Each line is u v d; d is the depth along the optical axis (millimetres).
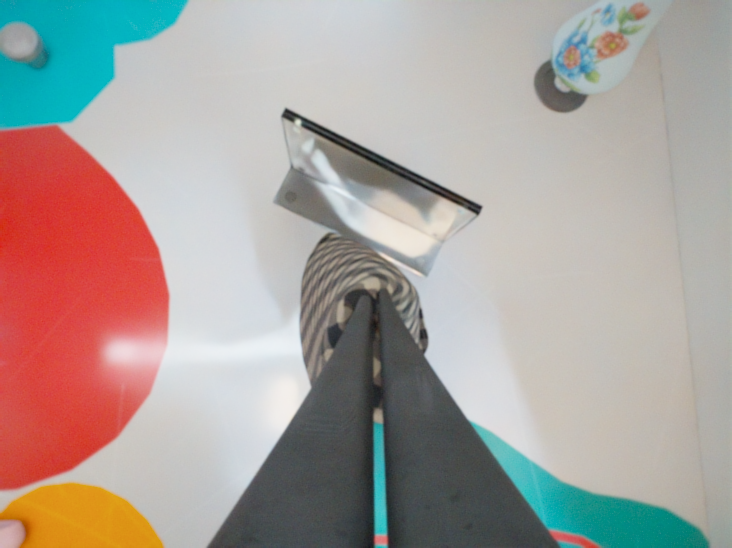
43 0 449
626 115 493
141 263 433
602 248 476
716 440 443
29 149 434
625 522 450
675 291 478
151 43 455
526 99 485
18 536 385
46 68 443
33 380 414
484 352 454
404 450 81
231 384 429
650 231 483
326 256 358
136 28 455
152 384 423
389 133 468
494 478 73
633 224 482
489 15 491
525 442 449
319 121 462
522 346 458
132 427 418
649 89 499
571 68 417
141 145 444
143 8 458
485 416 448
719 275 435
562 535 443
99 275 429
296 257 447
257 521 66
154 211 439
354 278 201
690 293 470
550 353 460
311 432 86
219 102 455
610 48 387
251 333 436
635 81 498
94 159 439
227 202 446
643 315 473
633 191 485
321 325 249
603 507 449
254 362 433
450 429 86
